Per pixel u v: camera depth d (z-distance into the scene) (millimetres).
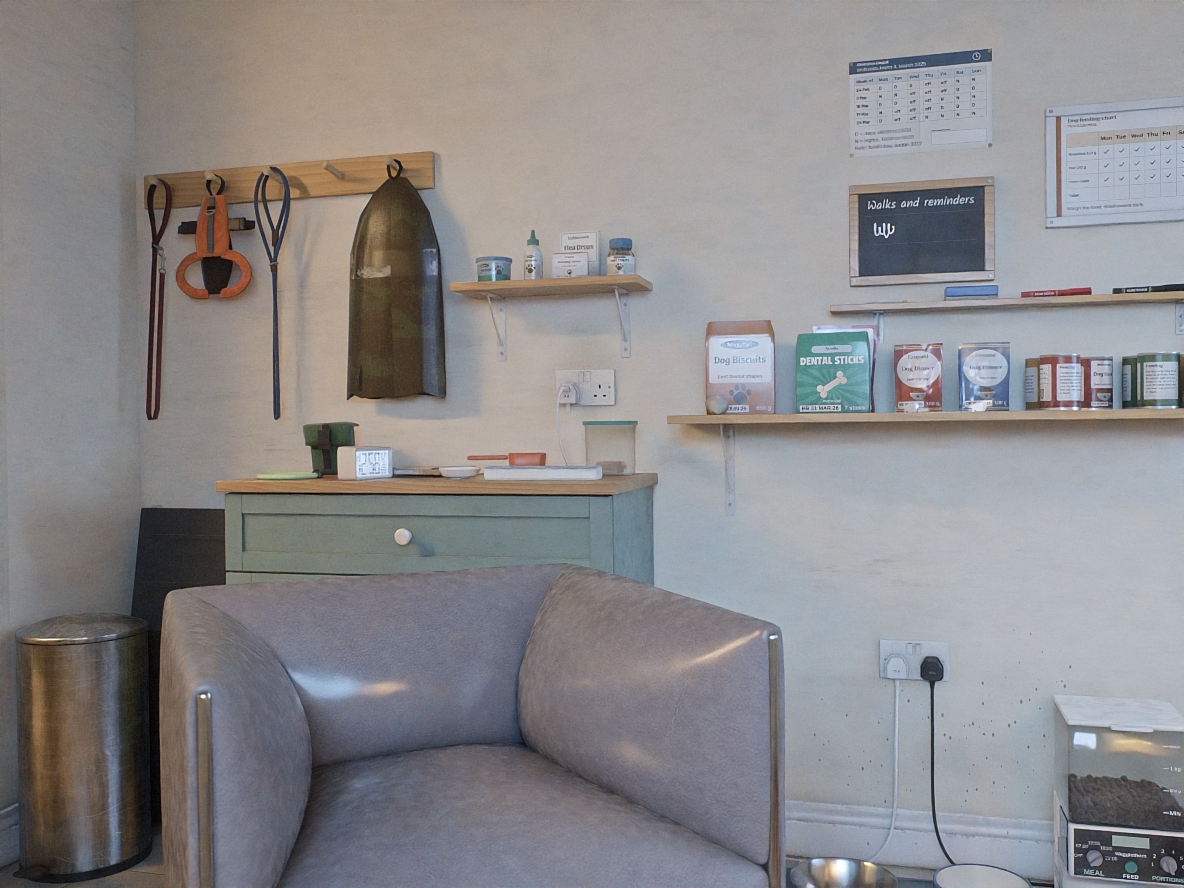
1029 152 2269
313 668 1606
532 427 2573
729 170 2438
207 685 1051
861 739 2380
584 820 1325
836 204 2376
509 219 2580
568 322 2545
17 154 2469
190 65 2808
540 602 1811
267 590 1679
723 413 2315
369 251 2596
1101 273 2235
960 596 2319
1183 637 2205
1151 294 2147
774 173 2411
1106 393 2158
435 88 2626
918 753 2348
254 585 1691
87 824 2313
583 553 2123
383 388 2590
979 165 2296
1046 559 2272
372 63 2670
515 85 2571
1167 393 2043
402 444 2664
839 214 2375
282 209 2679
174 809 1157
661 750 1378
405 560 2218
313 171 2698
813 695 2406
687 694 1357
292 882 1203
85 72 2681
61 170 2601
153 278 2766
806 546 2405
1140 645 2227
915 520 2342
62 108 2605
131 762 2383
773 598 2426
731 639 1338
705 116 2451
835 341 2204
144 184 2831
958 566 2320
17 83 2471
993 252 2270
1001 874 2144
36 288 2522
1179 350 2199
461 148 2610
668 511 2488
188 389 2825
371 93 2672
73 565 2630
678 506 2481
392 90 2657
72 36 2639
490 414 2601
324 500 2266
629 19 2494
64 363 2606
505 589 1801
